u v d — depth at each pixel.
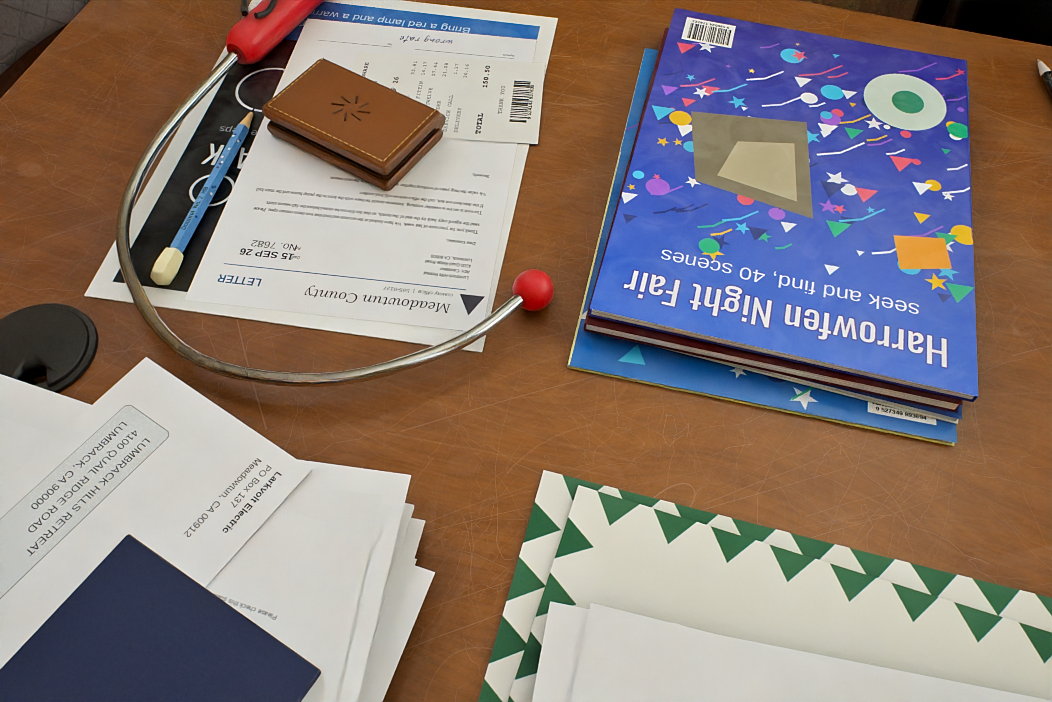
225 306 0.469
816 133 0.527
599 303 0.448
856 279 0.462
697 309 0.448
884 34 0.619
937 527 0.407
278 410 0.435
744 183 0.501
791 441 0.431
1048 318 0.478
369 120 0.521
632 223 0.480
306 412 0.434
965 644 0.371
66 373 0.439
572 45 0.605
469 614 0.379
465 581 0.387
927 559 0.398
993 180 0.538
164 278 0.469
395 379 0.446
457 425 0.432
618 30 0.615
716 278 0.460
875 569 0.393
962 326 0.446
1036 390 0.451
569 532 0.396
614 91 0.578
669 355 0.455
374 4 0.625
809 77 0.556
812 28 0.621
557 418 0.435
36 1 1.310
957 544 0.402
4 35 1.280
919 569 0.394
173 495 0.370
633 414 0.438
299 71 0.581
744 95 0.545
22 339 0.448
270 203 0.512
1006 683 0.362
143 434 0.386
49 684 0.321
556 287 0.483
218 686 0.323
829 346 0.437
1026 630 0.375
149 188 0.518
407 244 0.497
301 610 0.345
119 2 0.622
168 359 0.450
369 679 0.347
